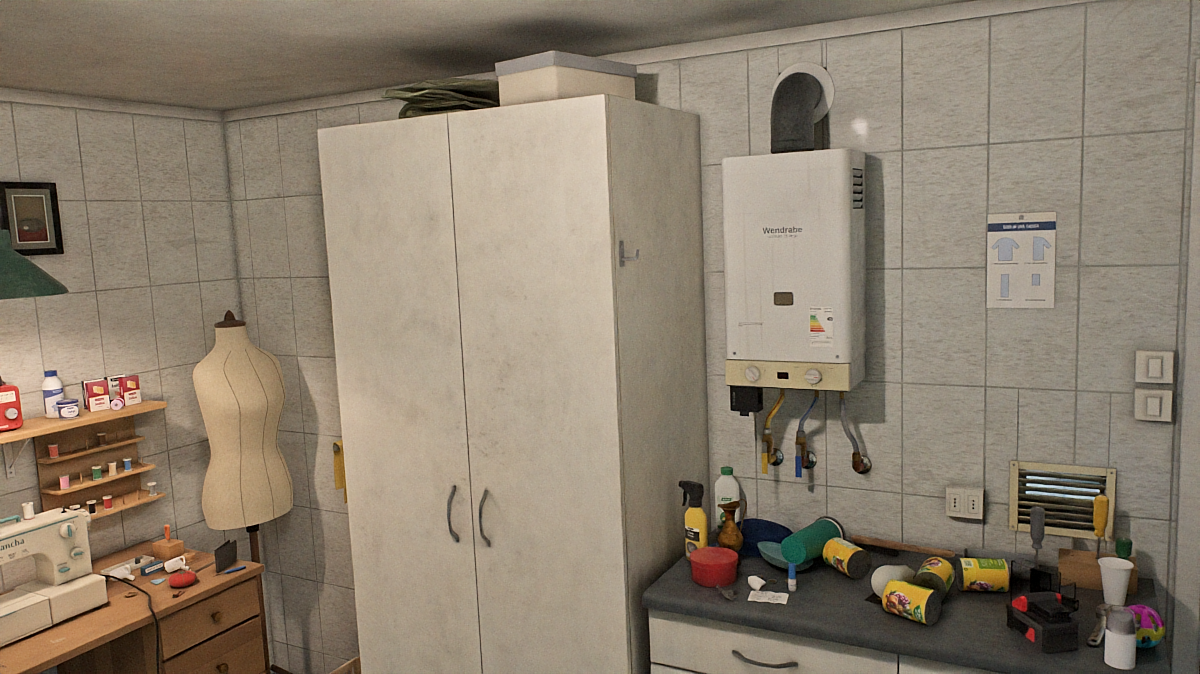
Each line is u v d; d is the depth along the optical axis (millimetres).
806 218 2212
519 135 2140
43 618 2456
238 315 3523
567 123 2074
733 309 2335
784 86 2273
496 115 2164
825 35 2318
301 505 3519
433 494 2421
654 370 2290
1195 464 2051
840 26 2298
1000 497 2275
